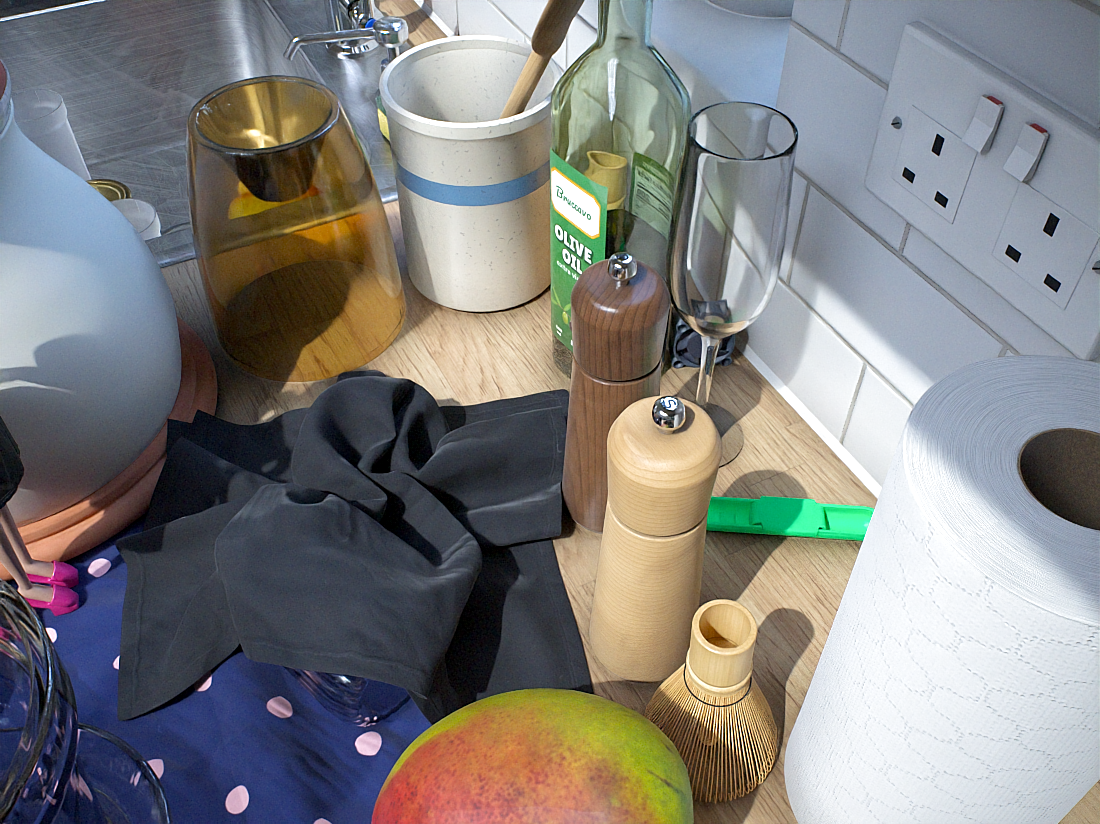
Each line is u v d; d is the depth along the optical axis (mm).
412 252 699
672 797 368
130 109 1131
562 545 575
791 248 596
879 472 592
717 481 606
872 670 358
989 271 448
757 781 480
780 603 548
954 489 308
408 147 628
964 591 297
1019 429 323
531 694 412
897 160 476
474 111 711
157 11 1082
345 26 942
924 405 331
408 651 461
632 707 507
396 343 691
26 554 532
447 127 600
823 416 626
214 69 1146
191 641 504
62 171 552
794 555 569
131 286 554
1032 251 422
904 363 538
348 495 553
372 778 481
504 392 659
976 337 483
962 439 321
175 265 751
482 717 400
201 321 708
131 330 549
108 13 1062
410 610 473
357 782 480
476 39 674
